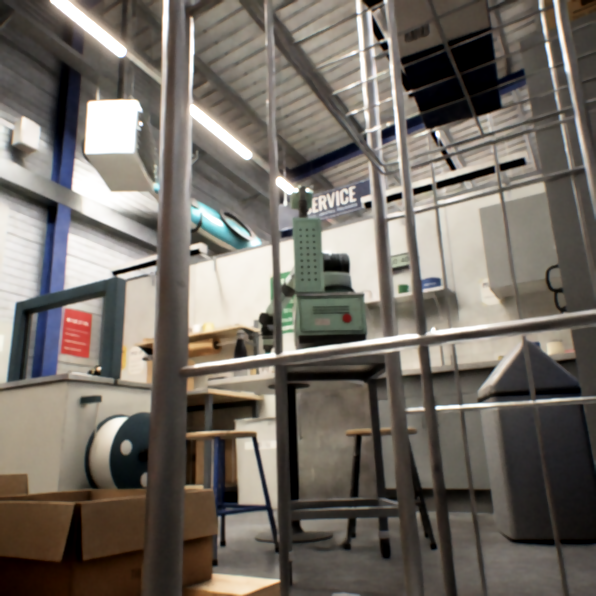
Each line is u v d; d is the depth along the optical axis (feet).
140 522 2.973
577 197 2.327
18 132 17.999
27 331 11.133
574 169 2.357
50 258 18.837
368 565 6.107
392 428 2.483
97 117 18.097
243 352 9.072
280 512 0.993
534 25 26.470
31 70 19.577
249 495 13.381
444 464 11.160
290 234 34.146
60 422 8.536
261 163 25.057
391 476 11.653
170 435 1.145
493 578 5.323
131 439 8.603
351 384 9.163
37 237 18.579
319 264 6.517
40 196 18.470
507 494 7.505
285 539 0.979
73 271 19.648
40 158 19.248
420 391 11.740
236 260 17.683
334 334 6.284
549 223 12.033
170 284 1.238
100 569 2.766
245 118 30.474
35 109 19.429
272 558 6.713
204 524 3.350
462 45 2.001
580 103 0.887
